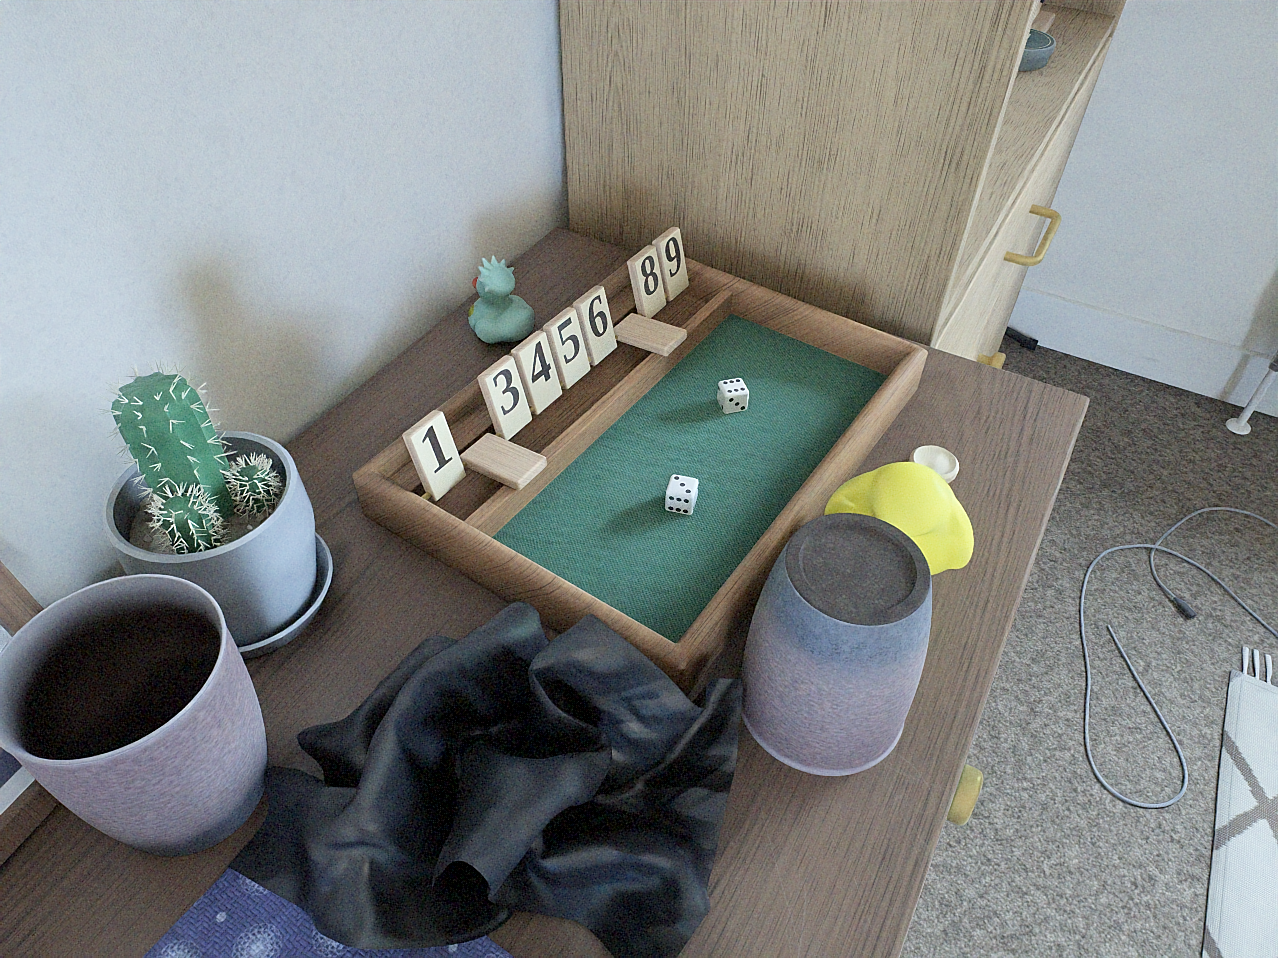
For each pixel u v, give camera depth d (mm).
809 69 590
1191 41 1476
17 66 381
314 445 565
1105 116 1600
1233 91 1490
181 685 408
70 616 360
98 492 488
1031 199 985
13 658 343
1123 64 1541
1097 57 1111
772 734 417
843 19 561
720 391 576
